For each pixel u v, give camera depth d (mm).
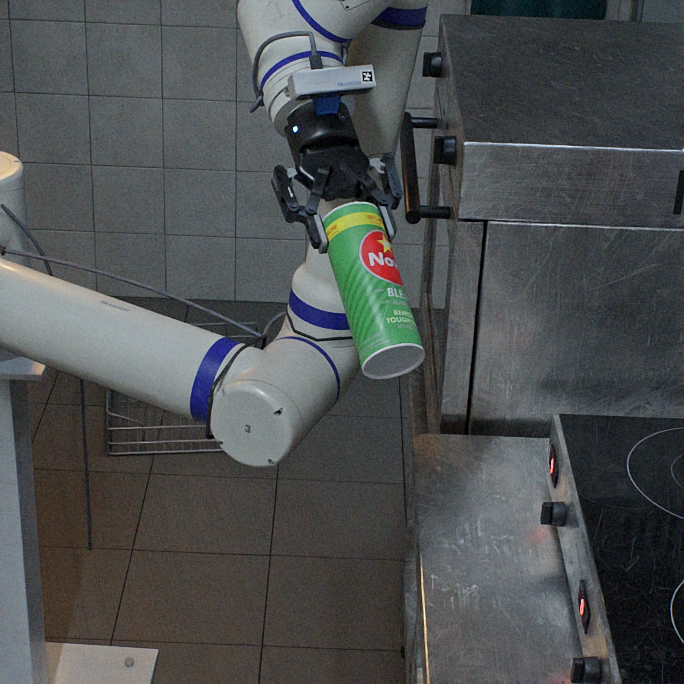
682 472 1757
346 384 1955
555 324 1944
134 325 1910
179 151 4082
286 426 1808
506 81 2050
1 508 2424
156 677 2845
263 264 4239
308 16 1600
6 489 2406
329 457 3567
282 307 4273
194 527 3289
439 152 1946
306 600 3073
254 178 4116
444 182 2112
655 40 2258
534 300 1928
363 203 1540
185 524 3298
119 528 3276
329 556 3212
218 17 3903
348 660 2910
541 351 1964
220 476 3479
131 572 3136
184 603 3050
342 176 1582
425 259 2477
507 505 1850
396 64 1745
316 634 2977
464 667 1575
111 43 3941
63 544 3215
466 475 1908
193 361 1872
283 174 1567
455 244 1896
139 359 1891
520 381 1986
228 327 4149
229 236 4200
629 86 2051
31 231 4203
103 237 4208
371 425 3707
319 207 1870
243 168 4102
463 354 1971
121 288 4283
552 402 2000
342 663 2902
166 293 2012
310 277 1911
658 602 1533
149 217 4176
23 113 4037
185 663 2884
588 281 1914
